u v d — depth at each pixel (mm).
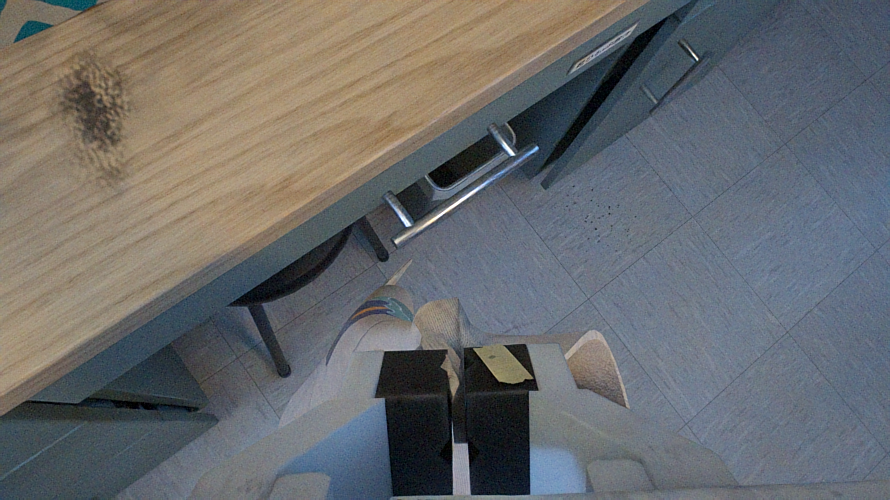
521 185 1347
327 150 429
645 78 878
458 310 106
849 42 1571
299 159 424
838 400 1324
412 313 457
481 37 468
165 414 777
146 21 434
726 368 1307
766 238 1398
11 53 415
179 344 1168
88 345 385
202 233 403
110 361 442
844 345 1358
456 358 93
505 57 467
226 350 1177
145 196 403
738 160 1438
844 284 1396
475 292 1273
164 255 396
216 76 431
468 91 455
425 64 456
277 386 1173
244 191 413
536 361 89
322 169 425
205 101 425
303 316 1212
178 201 406
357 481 78
